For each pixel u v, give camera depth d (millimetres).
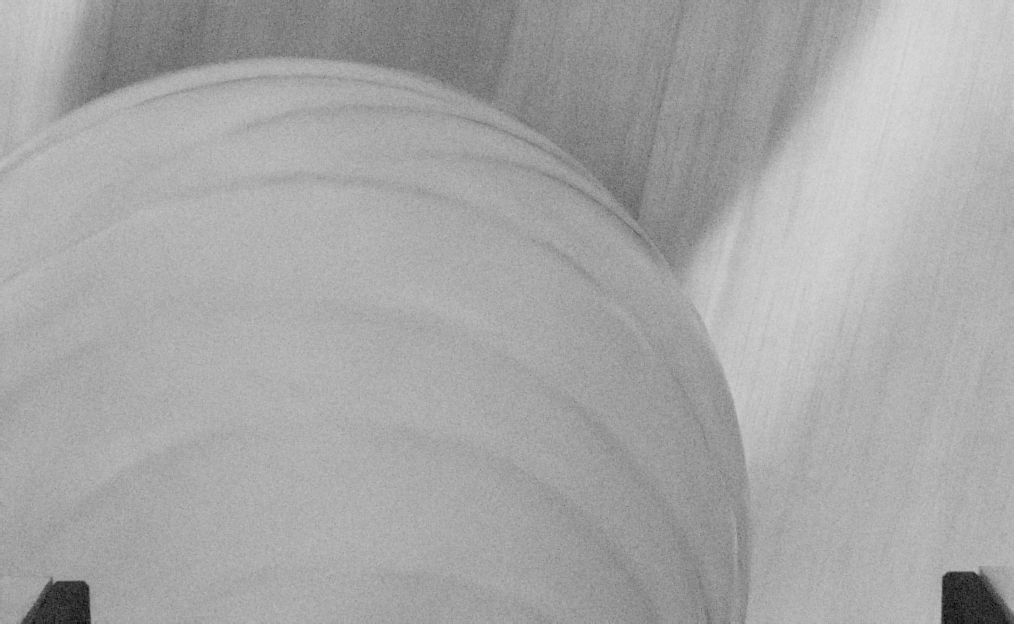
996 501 268
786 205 253
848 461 264
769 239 254
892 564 269
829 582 268
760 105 249
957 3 249
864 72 249
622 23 244
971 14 249
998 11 250
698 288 254
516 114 245
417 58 241
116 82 237
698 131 249
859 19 247
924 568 269
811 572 267
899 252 257
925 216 256
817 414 261
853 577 268
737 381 258
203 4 236
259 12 237
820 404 261
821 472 263
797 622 269
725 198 251
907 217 255
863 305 258
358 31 240
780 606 268
